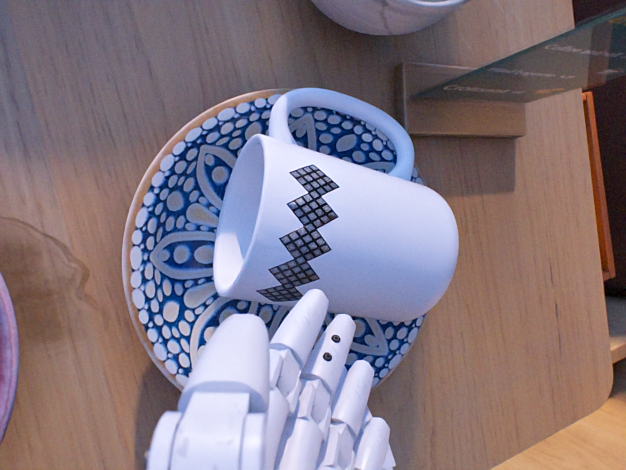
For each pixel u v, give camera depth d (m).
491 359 0.366
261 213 0.190
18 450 0.239
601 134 0.748
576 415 0.410
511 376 0.376
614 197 0.751
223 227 0.264
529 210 0.375
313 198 0.201
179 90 0.262
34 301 0.239
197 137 0.239
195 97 0.266
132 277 0.229
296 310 0.158
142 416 0.262
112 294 0.253
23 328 0.237
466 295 0.353
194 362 0.248
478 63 0.347
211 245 0.268
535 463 0.534
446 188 0.341
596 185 0.659
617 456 0.521
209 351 0.076
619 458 0.518
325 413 0.153
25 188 0.235
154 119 0.258
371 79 0.312
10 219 0.233
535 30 0.369
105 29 0.246
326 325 0.300
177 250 0.257
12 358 0.181
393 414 0.331
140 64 0.254
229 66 0.273
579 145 0.395
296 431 0.139
